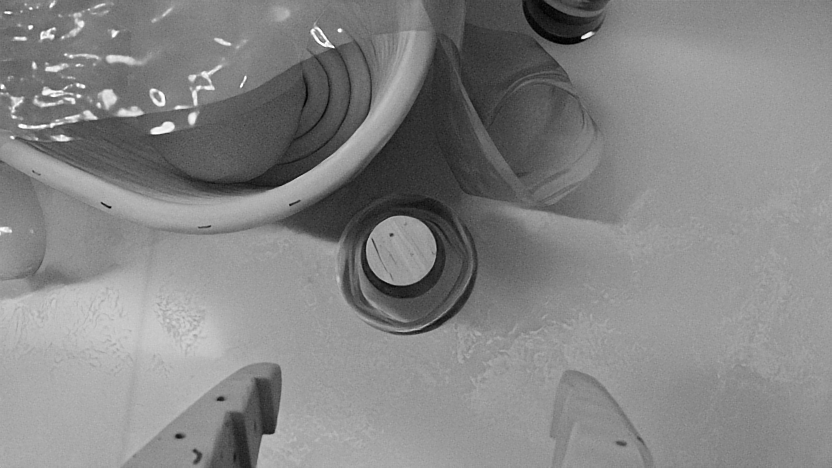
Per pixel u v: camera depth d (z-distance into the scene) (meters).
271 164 0.209
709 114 0.245
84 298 0.235
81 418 0.228
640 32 0.250
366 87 0.238
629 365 0.231
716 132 0.244
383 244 0.136
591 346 0.232
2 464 0.225
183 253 0.237
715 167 0.242
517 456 0.227
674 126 0.244
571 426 0.086
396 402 0.230
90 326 0.233
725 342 0.232
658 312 0.234
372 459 0.227
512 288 0.235
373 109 0.175
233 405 0.086
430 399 0.230
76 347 0.232
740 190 0.240
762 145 0.243
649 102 0.245
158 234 0.238
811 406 0.228
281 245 0.238
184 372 0.231
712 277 0.236
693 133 0.244
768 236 0.238
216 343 0.233
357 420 0.229
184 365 0.231
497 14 0.250
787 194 0.240
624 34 0.249
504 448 0.227
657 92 0.246
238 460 0.088
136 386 0.230
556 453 0.089
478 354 0.232
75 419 0.228
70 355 0.232
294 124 0.207
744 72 0.247
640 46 0.249
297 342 0.233
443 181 0.241
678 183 0.241
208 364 0.232
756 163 0.242
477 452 0.227
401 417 0.229
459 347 0.232
